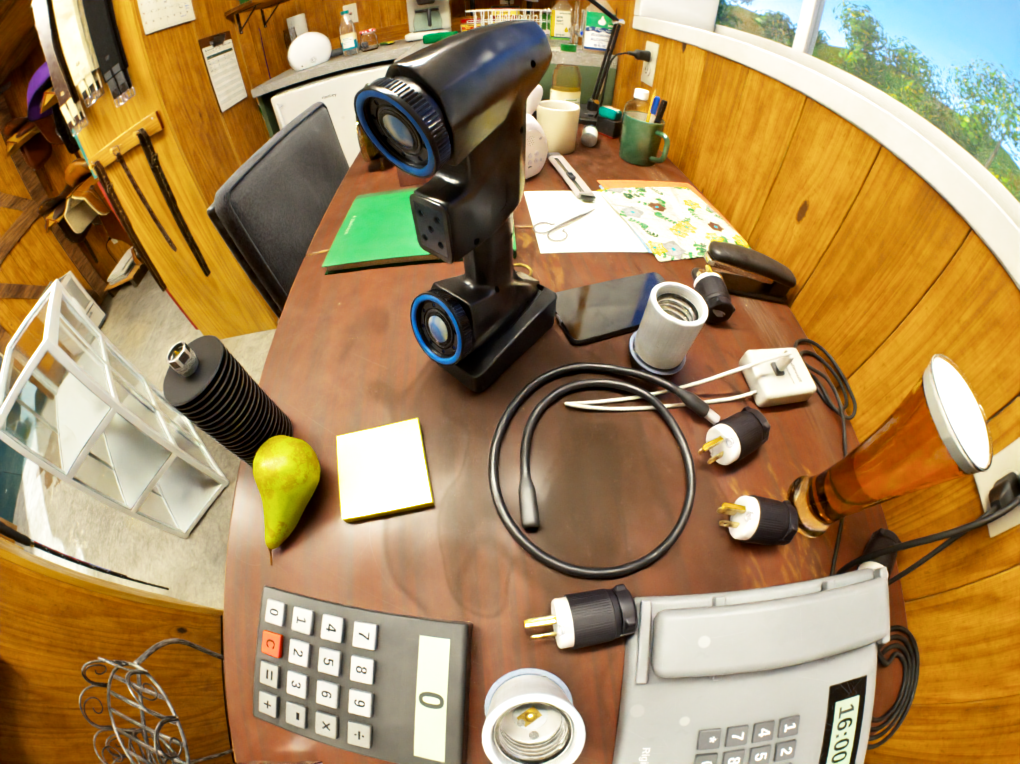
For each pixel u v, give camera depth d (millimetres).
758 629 163
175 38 425
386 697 189
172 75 497
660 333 296
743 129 418
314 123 506
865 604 142
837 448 303
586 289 400
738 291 412
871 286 276
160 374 1280
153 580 807
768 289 411
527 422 315
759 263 373
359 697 185
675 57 512
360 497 277
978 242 122
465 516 281
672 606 218
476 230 229
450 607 243
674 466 301
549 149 614
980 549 126
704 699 173
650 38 565
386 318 390
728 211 523
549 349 365
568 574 257
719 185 528
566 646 205
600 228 480
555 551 266
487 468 302
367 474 287
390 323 386
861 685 128
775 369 320
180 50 474
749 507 243
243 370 253
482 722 197
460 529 275
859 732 105
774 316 402
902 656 167
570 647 227
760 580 243
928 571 187
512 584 253
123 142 520
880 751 141
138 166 624
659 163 628
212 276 1089
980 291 133
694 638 177
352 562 258
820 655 137
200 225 899
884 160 203
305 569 252
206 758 368
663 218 496
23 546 668
